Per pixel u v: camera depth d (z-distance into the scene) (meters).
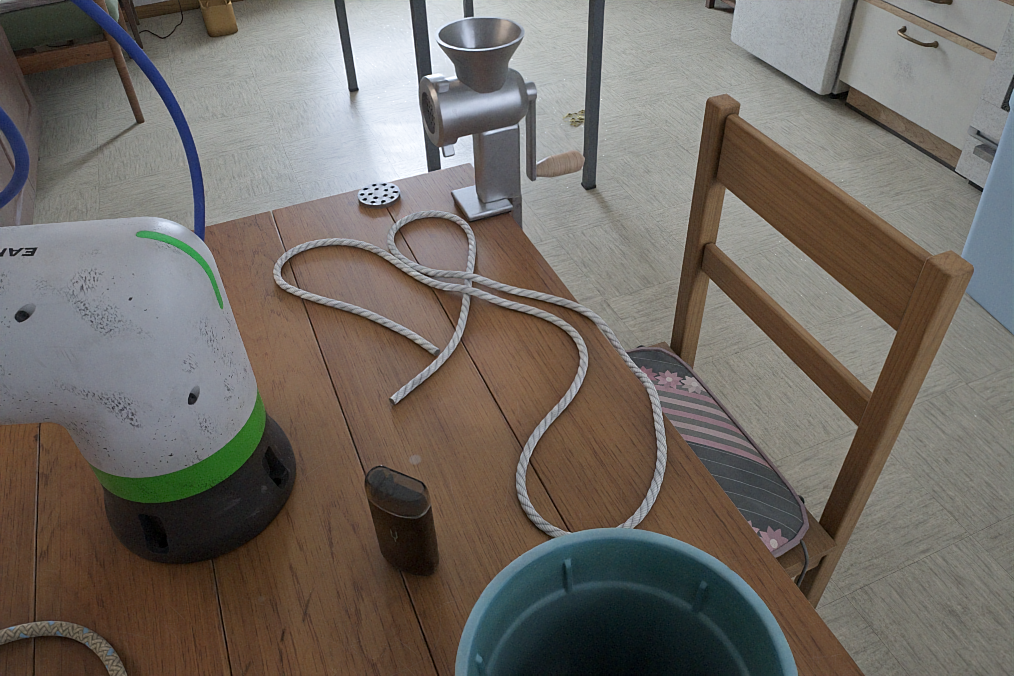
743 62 3.031
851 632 1.317
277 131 2.726
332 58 3.183
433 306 0.825
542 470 0.661
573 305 0.807
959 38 2.171
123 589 0.589
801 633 0.546
